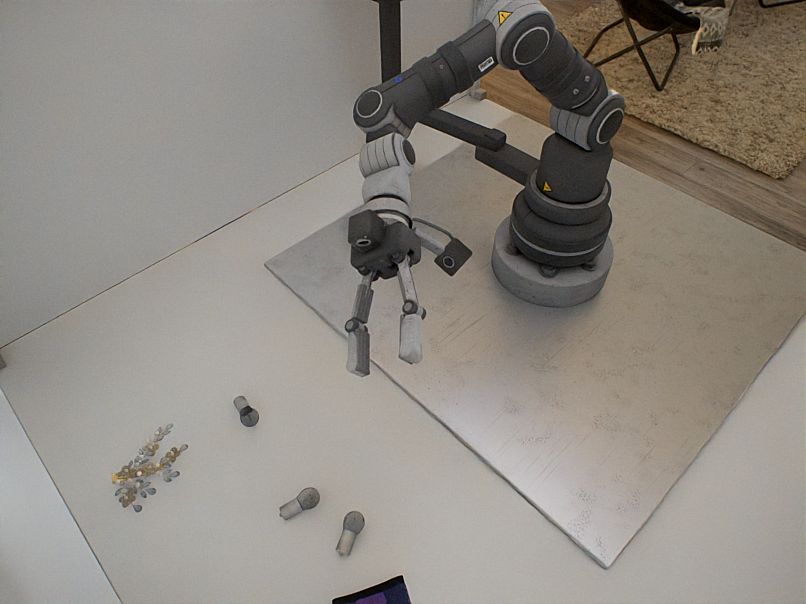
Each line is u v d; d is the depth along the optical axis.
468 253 0.538
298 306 0.834
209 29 0.754
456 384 0.728
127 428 0.707
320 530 0.621
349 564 0.597
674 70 3.090
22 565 0.381
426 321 0.797
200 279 0.874
